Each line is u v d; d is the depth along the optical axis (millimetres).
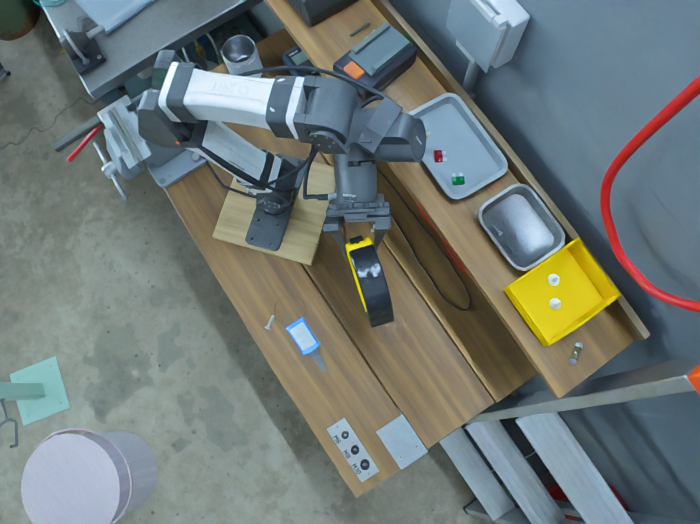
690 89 405
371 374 999
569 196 767
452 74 869
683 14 417
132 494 1499
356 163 701
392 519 1675
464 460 1439
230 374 1789
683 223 571
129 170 1029
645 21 457
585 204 739
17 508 1694
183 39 1126
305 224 1050
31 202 1944
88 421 1759
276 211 1023
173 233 1903
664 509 1108
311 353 992
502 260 767
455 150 802
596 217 732
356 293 1034
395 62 797
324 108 617
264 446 1735
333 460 965
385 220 690
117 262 1883
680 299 575
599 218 727
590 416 1222
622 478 1255
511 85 731
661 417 885
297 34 857
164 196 1935
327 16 850
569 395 804
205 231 1067
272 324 1023
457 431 1454
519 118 765
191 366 1797
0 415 1766
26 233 1916
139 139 979
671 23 433
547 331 739
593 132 628
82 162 1975
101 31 1076
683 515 1028
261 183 809
